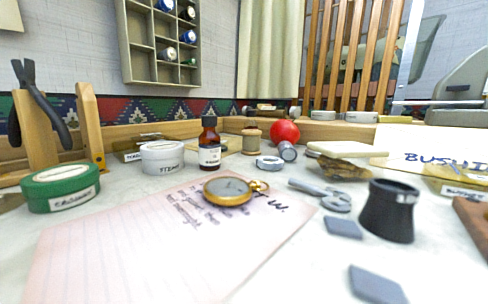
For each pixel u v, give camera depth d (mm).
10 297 82
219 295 82
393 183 125
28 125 199
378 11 479
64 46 282
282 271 94
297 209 147
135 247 110
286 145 272
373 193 120
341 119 432
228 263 98
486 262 98
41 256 103
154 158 216
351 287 84
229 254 104
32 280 89
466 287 85
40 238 116
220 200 146
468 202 136
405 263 98
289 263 98
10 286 87
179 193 175
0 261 101
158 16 367
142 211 147
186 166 254
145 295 82
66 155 268
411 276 90
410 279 89
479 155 202
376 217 118
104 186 193
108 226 129
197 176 218
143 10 340
